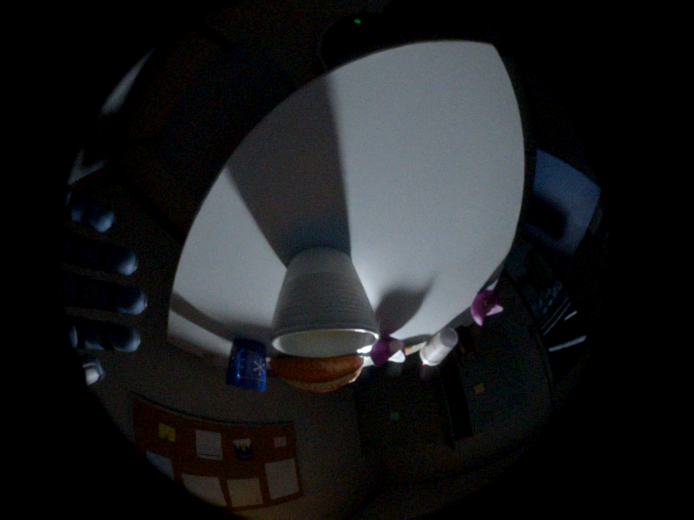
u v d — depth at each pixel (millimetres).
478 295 216
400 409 1015
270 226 95
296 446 543
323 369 297
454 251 129
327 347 106
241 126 219
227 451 243
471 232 113
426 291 175
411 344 369
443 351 323
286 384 919
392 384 1256
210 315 176
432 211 97
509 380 491
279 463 354
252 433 451
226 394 542
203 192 300
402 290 164
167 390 271
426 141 63
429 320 265
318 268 88
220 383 562
